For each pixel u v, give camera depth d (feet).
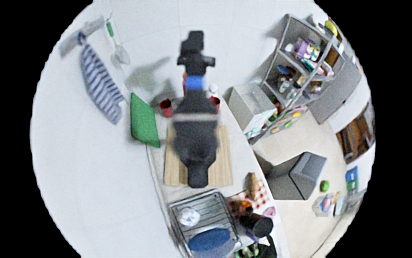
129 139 1.473
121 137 1.246
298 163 2.697
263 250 1.552
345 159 4.562
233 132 2.458
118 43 1.167
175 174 2.005
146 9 0.879
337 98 3.712
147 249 0.692
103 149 0.814
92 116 0.732
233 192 1.930
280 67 2.575
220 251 1.113
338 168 4.421
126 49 1.338
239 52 2.186
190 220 1.491
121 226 0.600
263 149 5.168
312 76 1.600
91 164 0.595
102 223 0.429
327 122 6.190
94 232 0.306
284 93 2.994
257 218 1.234
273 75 3.228
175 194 1.897
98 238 0.301
